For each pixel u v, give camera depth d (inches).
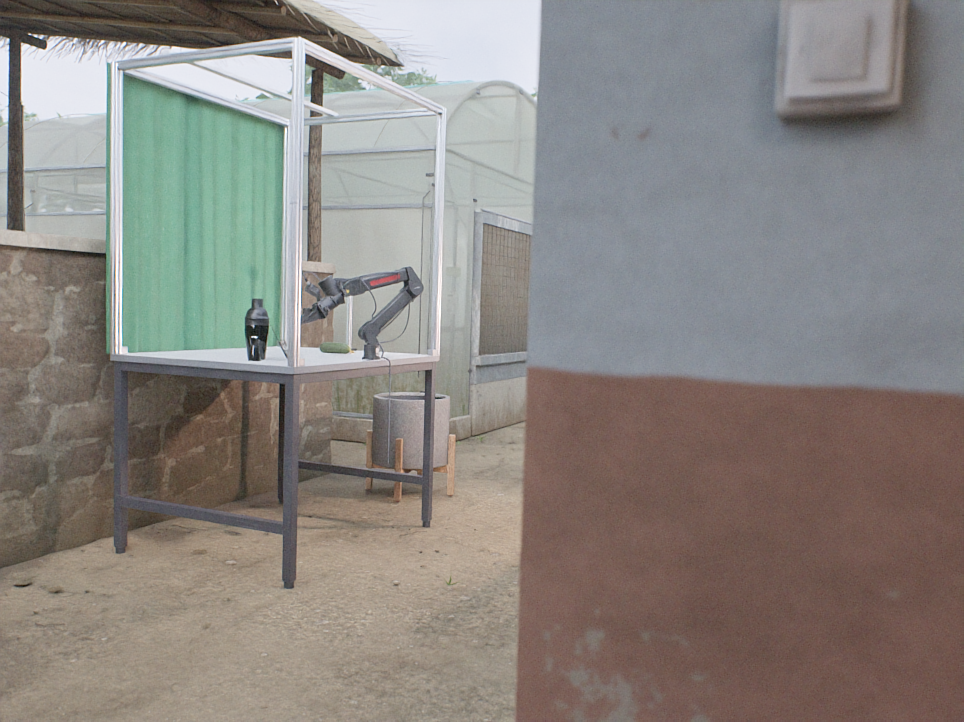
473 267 253.18
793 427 32.32
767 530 32.89
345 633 100.40
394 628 102.50
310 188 185.30
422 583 119.56
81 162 279.75
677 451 34.18
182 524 145.58
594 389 35.48
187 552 130.36
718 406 33.43
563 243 35.73
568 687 36.59
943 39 29.68
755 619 33.23
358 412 238.80
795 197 31.90
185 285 140.89
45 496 124.48
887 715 31.45
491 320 262.39
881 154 30.64
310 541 139.05
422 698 84.47
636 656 35.28
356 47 175.86
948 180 29.82
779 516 32.68
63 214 282.07
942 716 30.70
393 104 248.34
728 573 33.58
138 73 127.24
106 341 127.09
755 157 32.42
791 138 31.86
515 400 285.38
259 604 109.54
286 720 79.23
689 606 34.27
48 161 287.24
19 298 119.09
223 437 159.60
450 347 241.62
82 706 80.52
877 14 29.04
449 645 97.86
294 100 110.63
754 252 32.60
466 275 248.26
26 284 120.00
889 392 30.91
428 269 227.32
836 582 31.95
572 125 35.33
